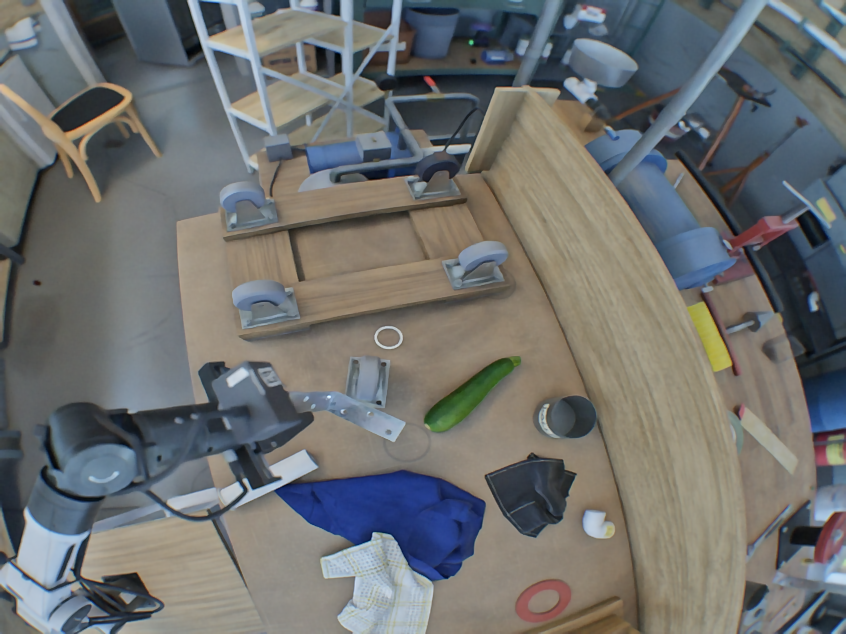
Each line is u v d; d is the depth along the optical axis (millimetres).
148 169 1834
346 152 1012
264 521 535
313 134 1780
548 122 504
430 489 541
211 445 301
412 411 602
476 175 776
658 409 447
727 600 259
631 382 498
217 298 664
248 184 587
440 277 637
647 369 460
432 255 673
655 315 426
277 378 313
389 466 571
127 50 2414
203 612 502
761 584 364
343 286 628
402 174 1079
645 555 470
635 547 500
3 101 1255
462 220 702
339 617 470
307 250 700
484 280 634
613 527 500
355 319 655
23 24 1052
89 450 214
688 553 369
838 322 1305
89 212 1735
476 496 554
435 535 522
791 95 1057
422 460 575
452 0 1351
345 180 920
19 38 1135
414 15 1601
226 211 670
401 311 661
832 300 1336
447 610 482
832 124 871
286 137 1145
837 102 734
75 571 244
